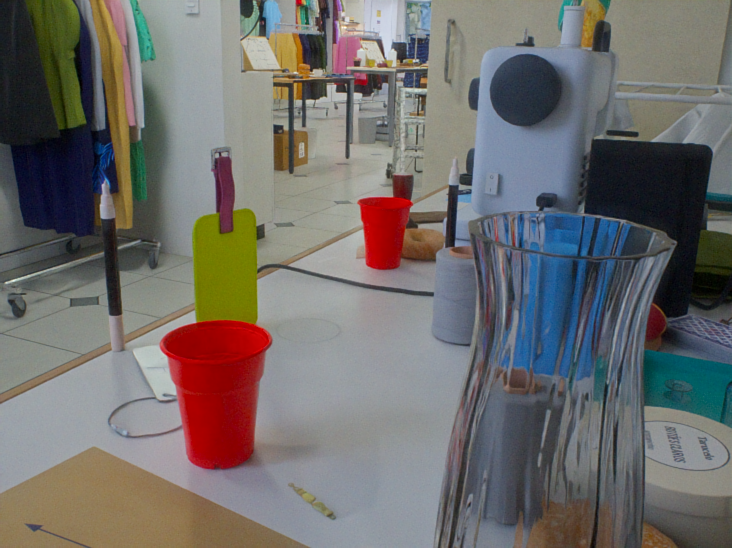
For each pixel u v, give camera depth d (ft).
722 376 1.994
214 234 2.110
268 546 1.277
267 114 12.624
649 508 1.277
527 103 2.480
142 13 10.299
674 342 2.241
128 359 2.023
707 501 1.231
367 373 1.982
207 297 2.141
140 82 10.317
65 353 8.057
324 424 1.705
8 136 9.431
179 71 11.045
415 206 4.162
